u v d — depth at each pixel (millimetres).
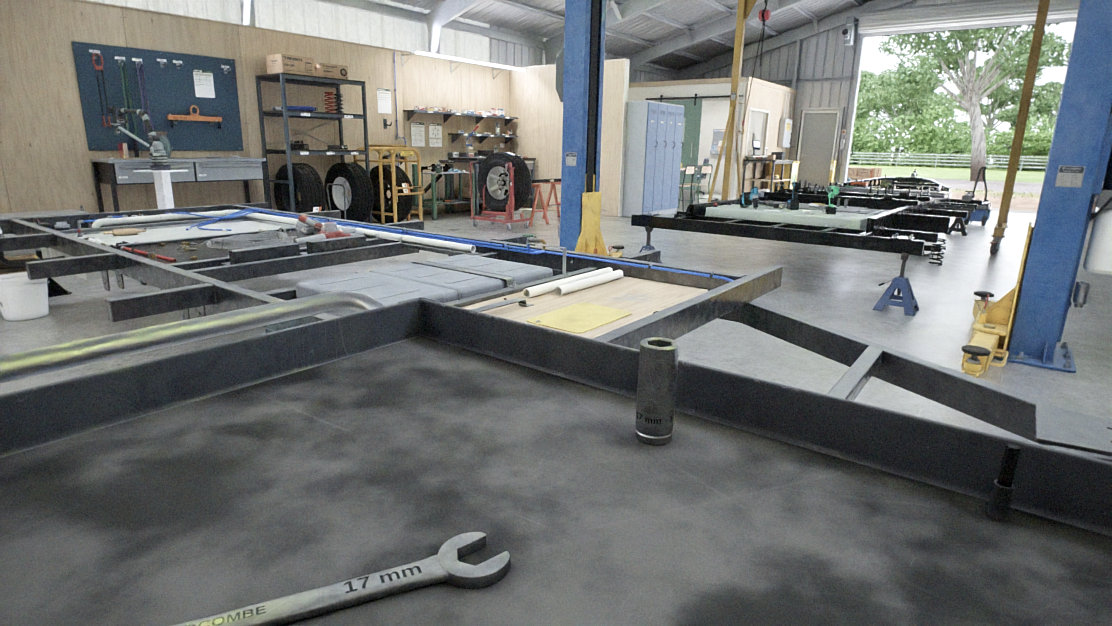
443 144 9824
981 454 394
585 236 4984
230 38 7012
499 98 10645
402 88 9015
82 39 5927
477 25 10218
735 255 6452
